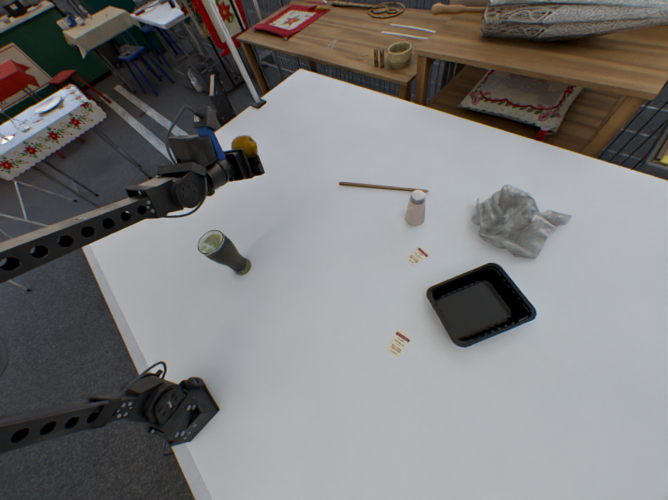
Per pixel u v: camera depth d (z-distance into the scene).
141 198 0.415
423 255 0.687
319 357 0.615
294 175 0.948
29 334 1.850
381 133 0.963
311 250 0.770
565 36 0.761
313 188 0.895
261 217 0.878
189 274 0.821
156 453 1.296
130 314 0.791
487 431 0.487
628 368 0.489
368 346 0.604
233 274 0.785
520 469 0.453
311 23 1.566
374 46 1.268
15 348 1.813
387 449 0.504
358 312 0.649
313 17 1.597
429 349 0.575
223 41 2.206
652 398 0.462
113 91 3.815
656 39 0.720
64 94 1.996
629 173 0.682
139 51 3.109
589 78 0.699
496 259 0.643
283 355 0.635
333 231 0.787
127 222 0.395
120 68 4.252
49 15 3.454
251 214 0.895
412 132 0.931
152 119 3.110
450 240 0.693
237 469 0.538
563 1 0.705
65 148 3.210
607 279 0.570
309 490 0.498
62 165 3.006
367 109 1.052
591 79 0.696
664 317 0.516
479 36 0.909
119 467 1.300
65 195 2.670
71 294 1.959
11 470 1.403
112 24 3.067
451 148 0.854
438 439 0.495
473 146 0.839
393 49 1.131
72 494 1.283
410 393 0.541
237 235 0.860
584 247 0.614
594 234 0.624
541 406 0.488
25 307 1.991
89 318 1.809
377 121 1.002
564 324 0.545
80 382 1.578
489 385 0.520
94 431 1.414
